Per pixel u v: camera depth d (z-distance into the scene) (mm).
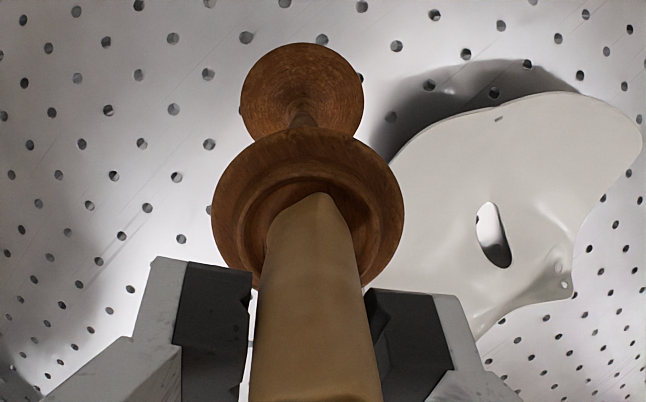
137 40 203
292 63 205
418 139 194
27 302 262
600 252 265
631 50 211
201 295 60
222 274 64
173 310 57
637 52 211
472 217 246
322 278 64
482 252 248
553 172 235
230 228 95
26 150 221
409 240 245
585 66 216
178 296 59
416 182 216
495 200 240
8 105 210
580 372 311
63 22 195
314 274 65
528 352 296
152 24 201
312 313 57
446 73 217
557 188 241
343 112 215
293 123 161
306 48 207
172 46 206
